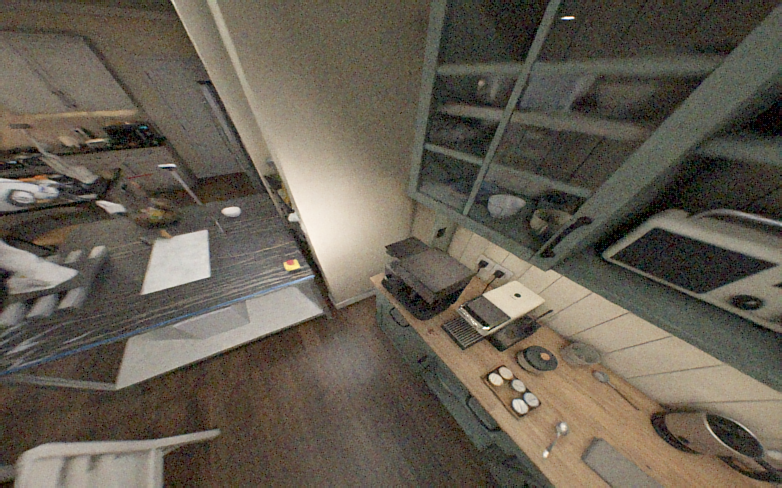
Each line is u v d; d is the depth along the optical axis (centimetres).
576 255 50.2
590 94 51.3
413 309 94.7
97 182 211.6
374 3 61.2
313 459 116.9
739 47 20.9
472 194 55.1
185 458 117.2
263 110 67.4
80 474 64.9
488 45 50.9
